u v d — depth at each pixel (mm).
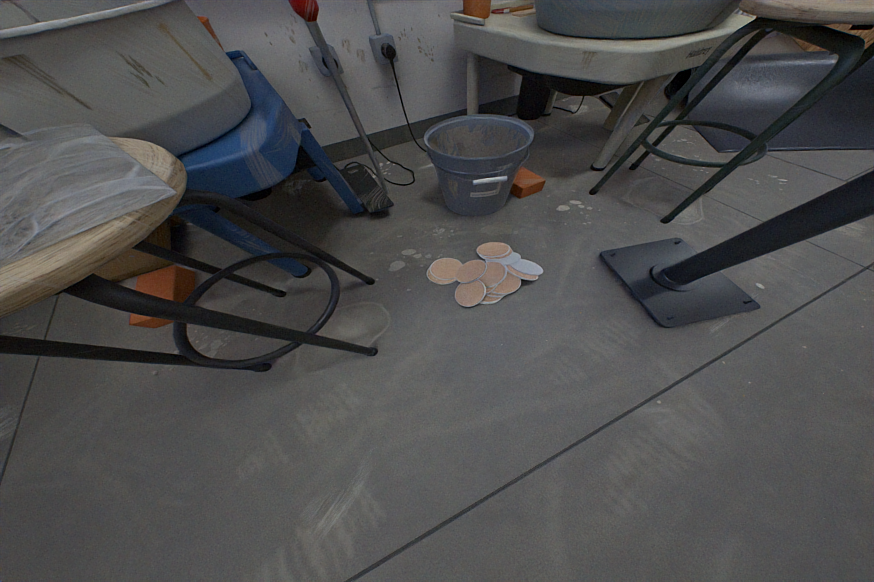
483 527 376
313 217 818
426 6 708
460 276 612
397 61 766
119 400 517
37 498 430
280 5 596
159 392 522
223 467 440
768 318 533
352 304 617
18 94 220
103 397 523
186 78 292
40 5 369
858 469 388
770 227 368
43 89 225
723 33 505
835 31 380
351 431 460
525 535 369
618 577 340
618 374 488
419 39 768
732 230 679
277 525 392
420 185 883
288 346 358
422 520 385
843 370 468
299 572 361
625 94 854
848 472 387
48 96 229
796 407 439
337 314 603
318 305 621
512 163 575
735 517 366
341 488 413
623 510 378
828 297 552
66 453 467
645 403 457
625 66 500
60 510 419
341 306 615
